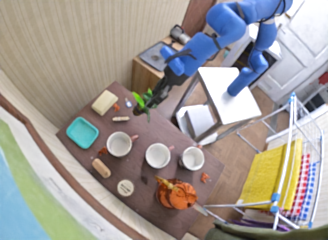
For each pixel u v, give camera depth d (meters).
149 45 1.222
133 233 0.188
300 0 0.924
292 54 1.487
